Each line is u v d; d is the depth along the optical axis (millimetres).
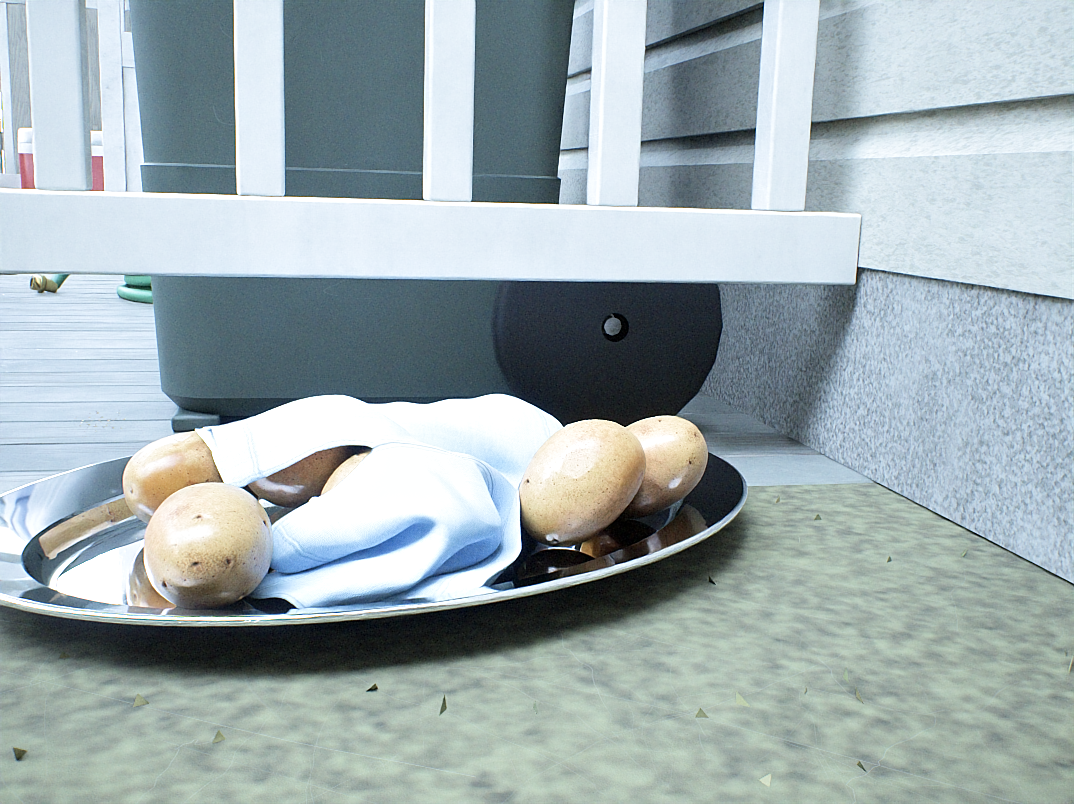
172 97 884
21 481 781
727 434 1007
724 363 1153
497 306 919
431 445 652
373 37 901
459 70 780
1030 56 665
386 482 602
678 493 698
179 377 939
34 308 1770
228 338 930
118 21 2983
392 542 595
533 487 650
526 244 809
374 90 910
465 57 779
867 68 854
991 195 704
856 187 872
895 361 826
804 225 852
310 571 597
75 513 654
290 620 479
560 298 919
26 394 1083
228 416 1014
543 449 661
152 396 1093
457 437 727
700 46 1218
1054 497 654
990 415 714
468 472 636
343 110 909
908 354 808
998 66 695
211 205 759
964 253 732
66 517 645
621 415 950
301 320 939
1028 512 678
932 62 767
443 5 770
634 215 822
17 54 5032
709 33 1200
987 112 723
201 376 934
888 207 825
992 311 711
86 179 747
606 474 645
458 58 779
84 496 677
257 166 764
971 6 723
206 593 524
